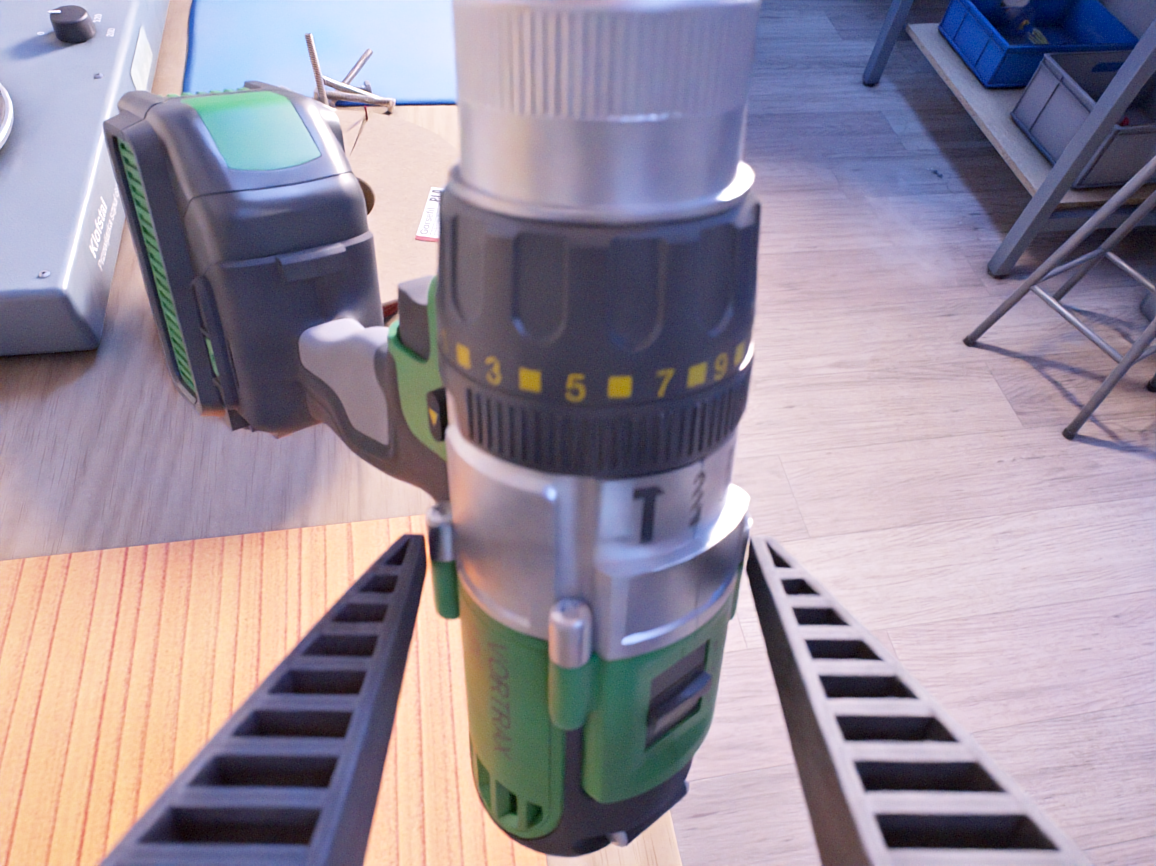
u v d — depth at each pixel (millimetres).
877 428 1686
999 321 1903
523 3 101
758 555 159
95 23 620
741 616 1416
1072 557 1542
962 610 1458
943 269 1994
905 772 115
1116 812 1275
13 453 468
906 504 1581
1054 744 1330
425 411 186
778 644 143
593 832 177
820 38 2599
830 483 1595
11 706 387
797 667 131
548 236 111
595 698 151
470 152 118
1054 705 1368
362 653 139
